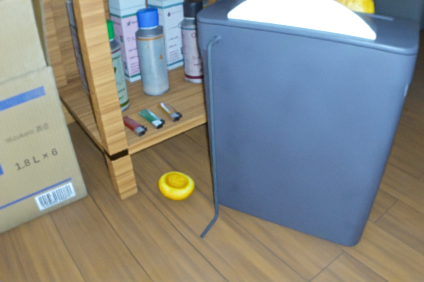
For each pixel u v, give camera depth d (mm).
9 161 626
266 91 545
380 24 473
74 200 756
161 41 834
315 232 651
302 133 553
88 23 553
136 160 879
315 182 590
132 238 670
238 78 557
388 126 480
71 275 592
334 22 450
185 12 858
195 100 866
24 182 664
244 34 510
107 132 666
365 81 460
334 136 527
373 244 632
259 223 695
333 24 452
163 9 933
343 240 628
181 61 1052
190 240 664
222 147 651
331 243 643
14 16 514
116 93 644
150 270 607
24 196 676
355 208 577
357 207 574
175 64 1040
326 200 599
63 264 612
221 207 736
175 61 1035
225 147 648
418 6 1680
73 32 852
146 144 738
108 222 705
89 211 732
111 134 674
